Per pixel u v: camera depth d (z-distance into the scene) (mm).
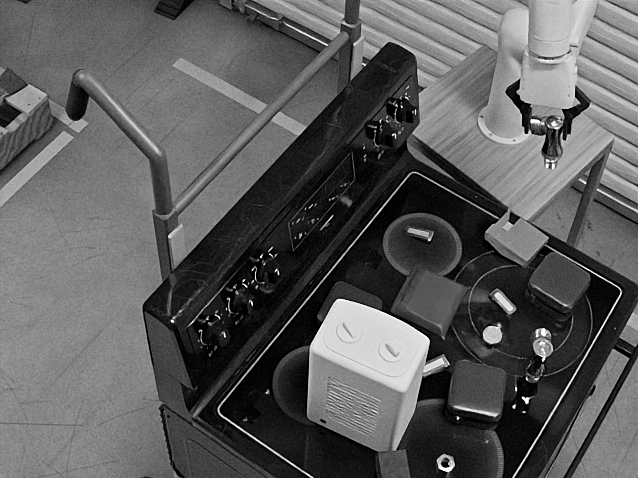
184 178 3348
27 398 2850
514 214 2124
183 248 1685
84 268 3123
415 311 1957
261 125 1755
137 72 3634
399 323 1678
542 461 1792
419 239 2078
